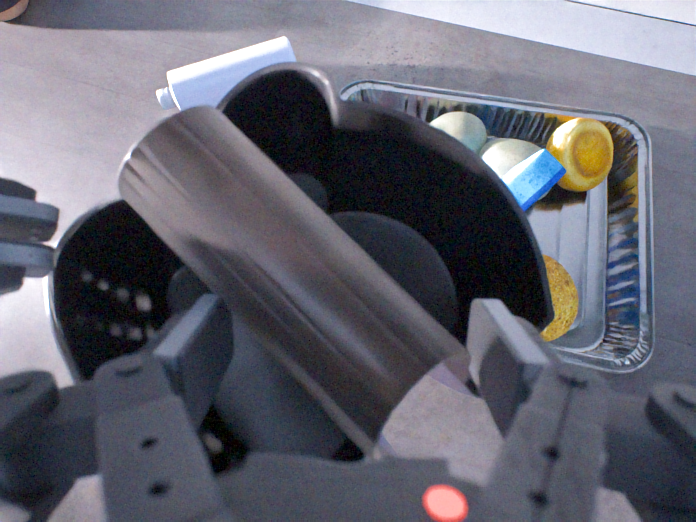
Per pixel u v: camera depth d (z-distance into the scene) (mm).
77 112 524
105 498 51
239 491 59
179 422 63
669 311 402
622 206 422
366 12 561
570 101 494
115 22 577
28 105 532
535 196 341
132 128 511
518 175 341
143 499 51
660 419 77
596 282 415
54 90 539
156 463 56
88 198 478
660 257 421
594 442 60
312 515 56
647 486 79
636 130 431
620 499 349
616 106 489
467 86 509
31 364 413
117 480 53
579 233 434
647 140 425
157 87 532
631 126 433
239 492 59
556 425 64
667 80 498
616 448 79
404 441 373
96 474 84
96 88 537
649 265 380
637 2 526
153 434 61
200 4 582
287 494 59
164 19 575
